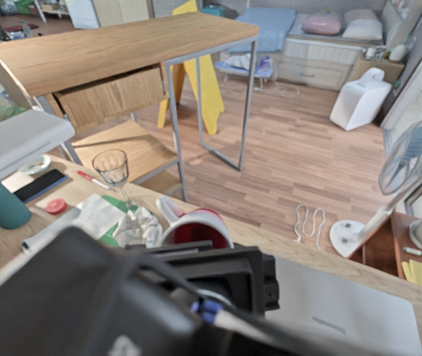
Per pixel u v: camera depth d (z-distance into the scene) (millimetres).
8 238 588
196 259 162
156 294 65
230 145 2060
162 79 914
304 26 2636
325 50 2620
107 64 745
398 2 2790
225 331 60
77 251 57
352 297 477
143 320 59
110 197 681
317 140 2124
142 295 61
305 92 2821
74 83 706
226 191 1678
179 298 131
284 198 1635
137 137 1328
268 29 2755
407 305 467
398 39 2303
